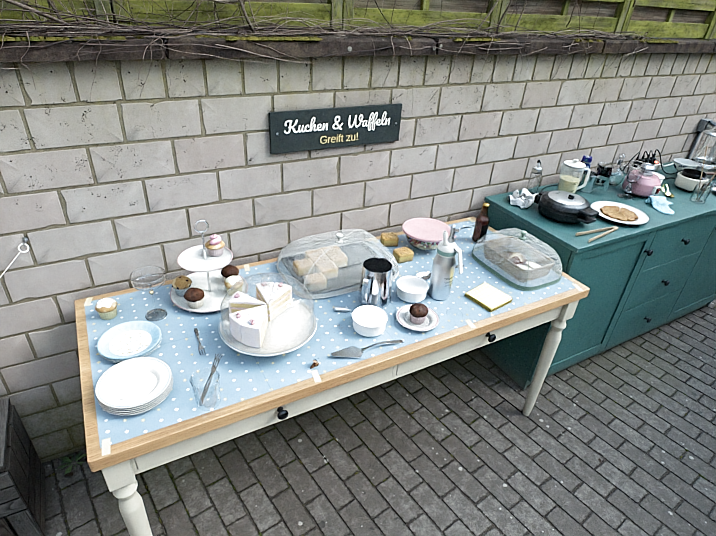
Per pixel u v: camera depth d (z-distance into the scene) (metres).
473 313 1.701
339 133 1.825
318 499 1.869
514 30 2.064
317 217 1.987
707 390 2.522
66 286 1.620
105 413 1.228
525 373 2.410
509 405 2.350
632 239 2.176
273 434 2.118
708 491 2.000
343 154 1.900
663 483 2.023
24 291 1.561
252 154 1.712
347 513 1.827
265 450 2.048
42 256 1.535
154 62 1.418
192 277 1.758
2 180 1.380
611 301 2.410
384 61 1.782
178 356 1.424
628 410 2.369
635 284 2.431
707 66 2.822
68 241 1.551
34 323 1.629
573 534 1.808
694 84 2.843
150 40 1.363
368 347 1.494
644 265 2.372
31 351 1.673
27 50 1.224
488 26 2.033
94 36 1.296
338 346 1.507
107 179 1.516
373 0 1.767
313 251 1.913
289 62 1.613
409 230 2.026
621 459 2.114
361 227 2.130
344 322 1.612
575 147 2.587
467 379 2.486
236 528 1.751
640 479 2.032
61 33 1.254
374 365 1.452
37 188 1.432
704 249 2.648
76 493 1.825
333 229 2.059
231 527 1.753
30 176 1.408
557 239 2.044
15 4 1.192
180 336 1.501
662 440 2.219
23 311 1.591
